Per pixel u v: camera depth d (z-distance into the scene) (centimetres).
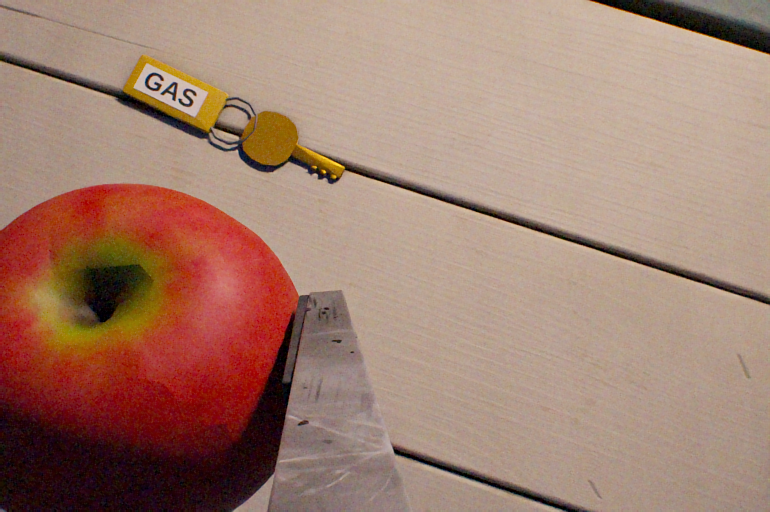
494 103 47.3
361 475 13.1
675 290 45.6
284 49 47.9
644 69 47.5
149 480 16.8
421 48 47.8
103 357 16.7
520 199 46.4
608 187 46.5
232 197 46.6
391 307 45.6
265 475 18.9
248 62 47.8
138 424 16.4
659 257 45.8
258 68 47.7
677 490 44.0
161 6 48.3
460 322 45.4
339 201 46.5
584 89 47.3
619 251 46.1
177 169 46.9
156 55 47.9
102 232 18.1
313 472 13.3
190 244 18.0
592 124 47.0
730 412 44.6
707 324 45.3
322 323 17.5
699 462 44.2
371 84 47.5
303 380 15.7
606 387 44.8
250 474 18.2
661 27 47.8
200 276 17.6
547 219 46.2
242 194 46.6
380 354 45.2
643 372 44.9
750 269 45.7
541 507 44.0
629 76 47.4
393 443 44.5
